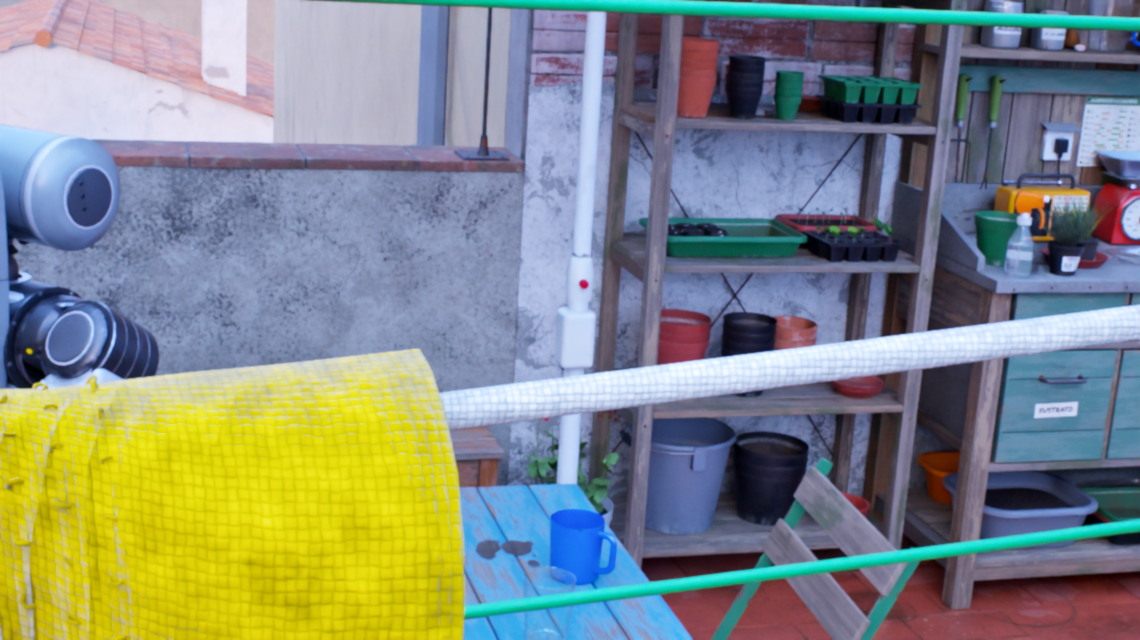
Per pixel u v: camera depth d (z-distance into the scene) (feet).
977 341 0.858
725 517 14.081
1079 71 14.358
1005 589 13.983
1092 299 13.069
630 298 14.006
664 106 12.261
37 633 0.720
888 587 7.614
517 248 13.636
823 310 14.530
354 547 0.692
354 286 13.347
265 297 13.176
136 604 0.693
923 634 12.997
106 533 0.685
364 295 13.390
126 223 12.727
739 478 13.962
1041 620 13.402
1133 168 14.273
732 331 13.331
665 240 12.550
